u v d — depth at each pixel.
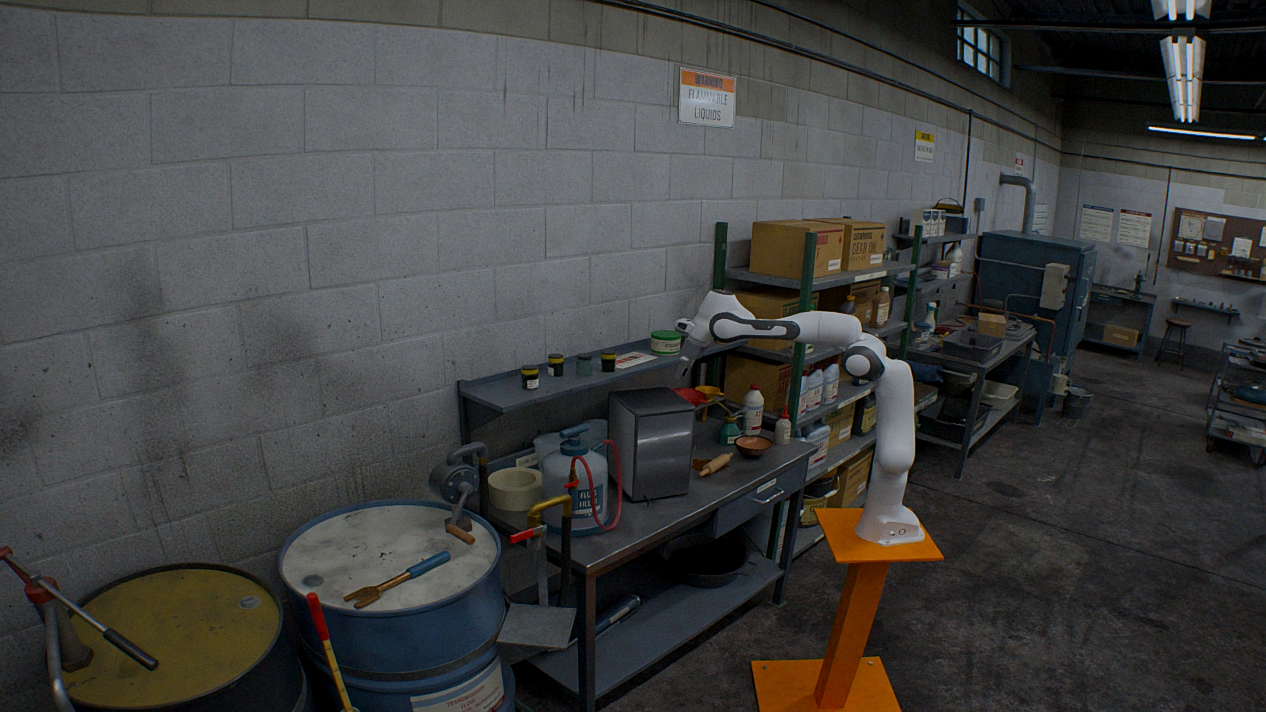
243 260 1.610
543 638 1.732
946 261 4.809
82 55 1.160
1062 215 8.109
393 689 1.550
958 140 4.862
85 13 1.138
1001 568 3.281
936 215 4.293
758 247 2.925
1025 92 6.132
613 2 2.217
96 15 1.154
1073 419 5.448
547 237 2.317
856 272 3.109
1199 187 6.744
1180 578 3.013
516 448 2.469
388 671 1.539
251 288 1.646
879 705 2.357
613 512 2.236
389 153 1.824
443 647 1.578
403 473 2.145
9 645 1.313
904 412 1.934
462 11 1.830
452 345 2.161
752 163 3.024
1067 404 5.473
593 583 2.005
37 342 1.264
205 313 1.570
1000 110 5.558
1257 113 5.503
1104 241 7.794
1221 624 2.604
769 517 3.207
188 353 1.561
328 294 1.813
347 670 1.542
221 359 1.632
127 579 1.464
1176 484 4.128
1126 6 4.572
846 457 3.469
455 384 2.211
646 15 2.339
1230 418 5.012
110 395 1.426
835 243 2.969
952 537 3.621
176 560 1.634
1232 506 3.753
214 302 1.581
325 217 1.744
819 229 2.820
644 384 2.888
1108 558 3.283
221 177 1.503
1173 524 3.584
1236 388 4.538
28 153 1.145
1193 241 6.942
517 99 2.070
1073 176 7.858
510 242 2.215
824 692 2.324
